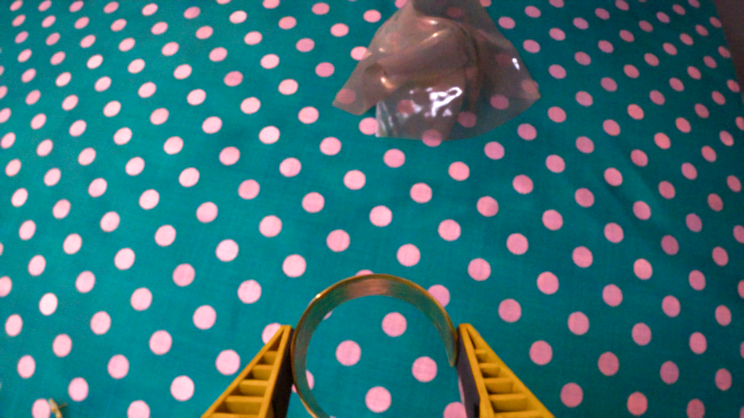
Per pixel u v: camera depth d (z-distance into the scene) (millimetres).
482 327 387
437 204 434
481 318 390
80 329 378
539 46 520
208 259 408
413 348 379
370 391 365
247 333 382
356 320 388
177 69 499
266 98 482
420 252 414
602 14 550
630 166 455
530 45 520
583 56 516
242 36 520
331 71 497
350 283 188
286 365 169
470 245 417
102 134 463
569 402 360
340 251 413
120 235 416
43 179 440
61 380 358
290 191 437
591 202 437
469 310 393
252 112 474
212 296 395
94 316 383
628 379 367
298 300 395
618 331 385
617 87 498
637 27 544
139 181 440
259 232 420
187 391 361
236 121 469
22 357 364
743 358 371
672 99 495
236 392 151
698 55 529
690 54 529
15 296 387
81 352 369
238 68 499
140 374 365
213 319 386
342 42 516
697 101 496
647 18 553
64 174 443
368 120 471
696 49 534
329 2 544
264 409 140
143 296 393
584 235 422
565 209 433
